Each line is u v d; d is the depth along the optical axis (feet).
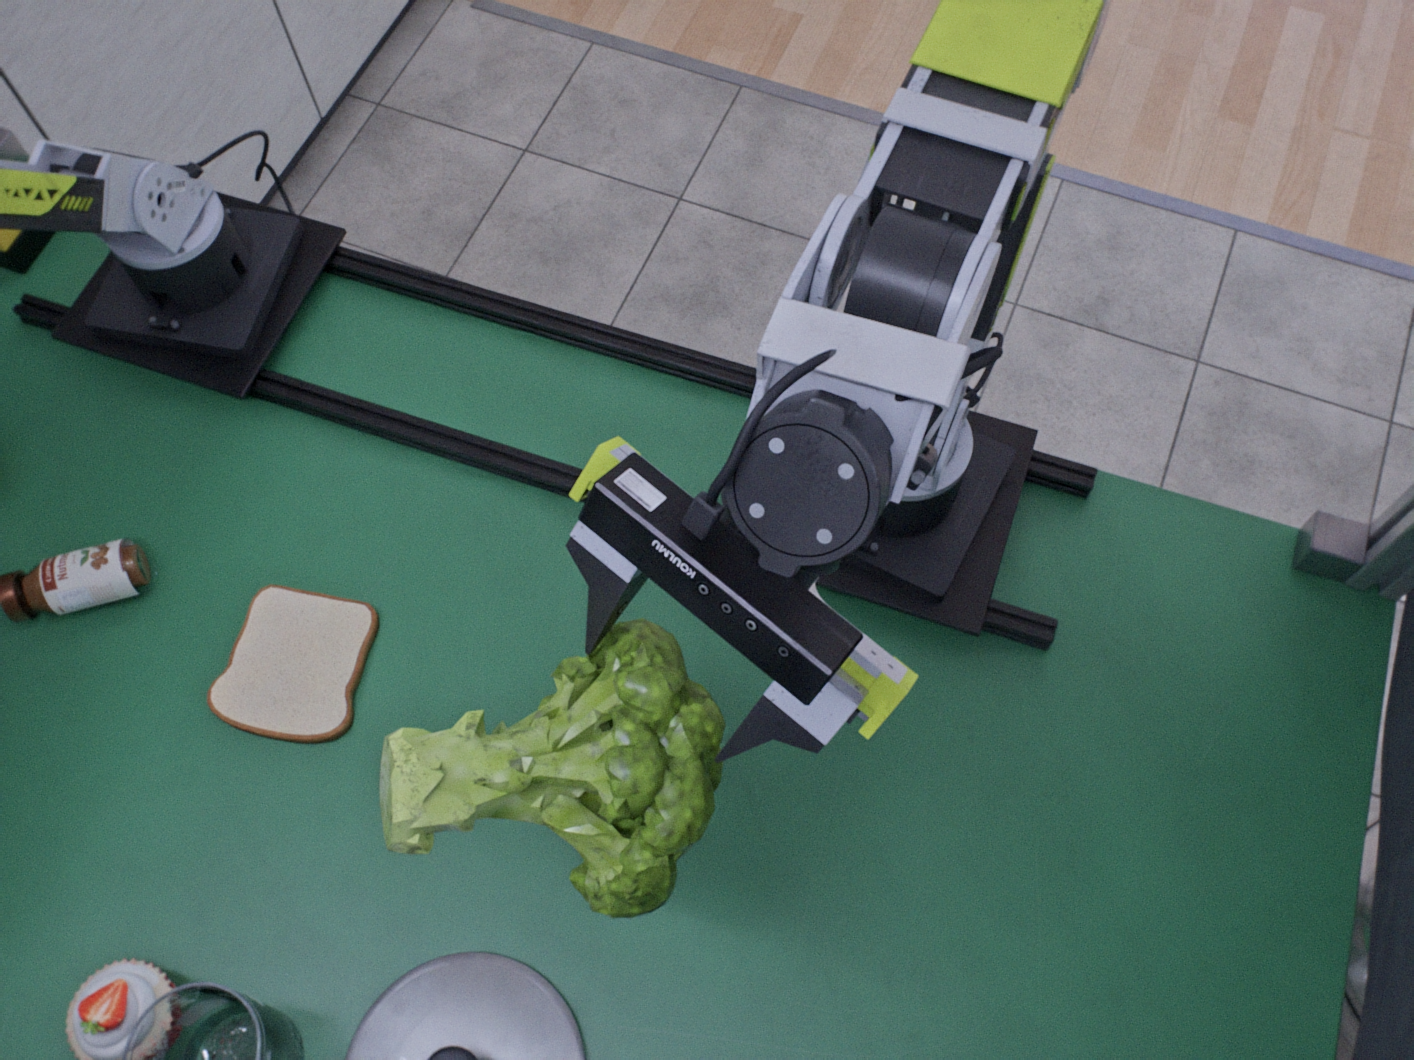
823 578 3.063
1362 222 6.834
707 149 7.177
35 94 5.017
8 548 3.249
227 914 2.822
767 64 7.464
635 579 1.990
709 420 3.373
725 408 3.388
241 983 2.756
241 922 2.814
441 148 7.228
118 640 3.127
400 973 2.757
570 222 6.963
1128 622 3.085
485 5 7.728
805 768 2.941
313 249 3.555
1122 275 6.713
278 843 2.891
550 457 3.333
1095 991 2.707
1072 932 2.763
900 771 2.932
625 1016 2.707
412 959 2.770
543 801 2.050
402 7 7.266
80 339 3.434
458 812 1.968
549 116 7.319
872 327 1.550
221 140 6.175
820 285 1.656
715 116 7.289
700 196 7.024
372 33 7.073
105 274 3.532
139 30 5.420
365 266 3.548
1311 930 2.753
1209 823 2.862
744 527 1.598
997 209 1.685
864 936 2.769
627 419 3.380
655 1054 2.672
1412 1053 2.393
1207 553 3.163
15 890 2.857
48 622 3.153
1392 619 3.073
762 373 1.629
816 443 1.527
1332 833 2.845
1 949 2.800
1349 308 6.584
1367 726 2.954
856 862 2.841
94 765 2.984
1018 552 3.177
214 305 3.407
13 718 3.042
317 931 2.801
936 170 1.729
